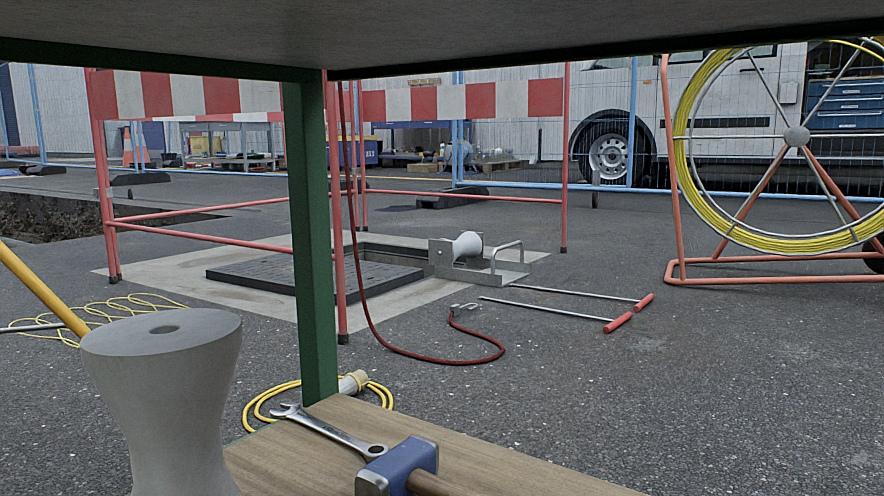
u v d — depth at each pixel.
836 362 1.523
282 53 0.605
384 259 3.213
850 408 1.274
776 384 1.398
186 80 1.940
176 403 0.457
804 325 1.810
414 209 4.675
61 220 6.013
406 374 1.487
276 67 0.730
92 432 1.218
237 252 3.064
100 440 1.185
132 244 3.335
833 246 2.188
